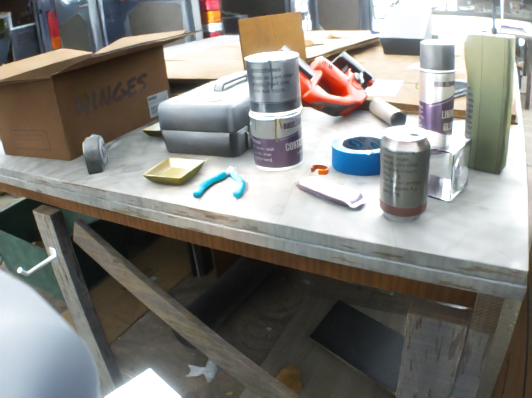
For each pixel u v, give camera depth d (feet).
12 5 14.336
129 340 4.527
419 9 5.675
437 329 1.906
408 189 1.770
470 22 23.385
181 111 2.787
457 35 24.159
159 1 12.966
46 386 0.518
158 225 2.819
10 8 14.474
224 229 2.137
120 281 3.389
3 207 9.946
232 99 2.708
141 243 6.308
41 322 0.565
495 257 1.549
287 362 4.019
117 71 3.408
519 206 1.876
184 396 3.791
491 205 1.915
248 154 2.825
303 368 3.929
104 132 3.380
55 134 3.065
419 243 1.702
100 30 11.350
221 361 3.146
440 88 2.310
